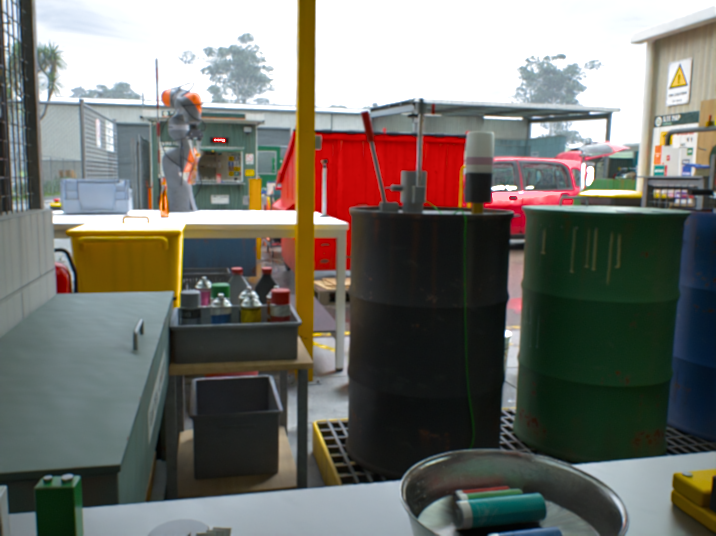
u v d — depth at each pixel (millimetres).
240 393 2468
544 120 19088
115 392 1131
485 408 2142
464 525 439
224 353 1964
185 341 1933
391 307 2064
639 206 5813
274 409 2274
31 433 945
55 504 431
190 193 4501
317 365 3870
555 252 2265
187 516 482
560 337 2276
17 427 966
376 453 2163
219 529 271
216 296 2110
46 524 433
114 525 468
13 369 1252
